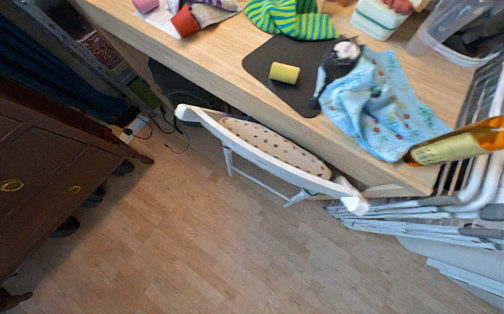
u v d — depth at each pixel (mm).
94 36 734
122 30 532
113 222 992
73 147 636
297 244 968
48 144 566
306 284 909
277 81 390
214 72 401
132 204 1024
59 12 751
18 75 733
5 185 523
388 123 350
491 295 706
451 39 412
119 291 889
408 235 509
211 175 1084
